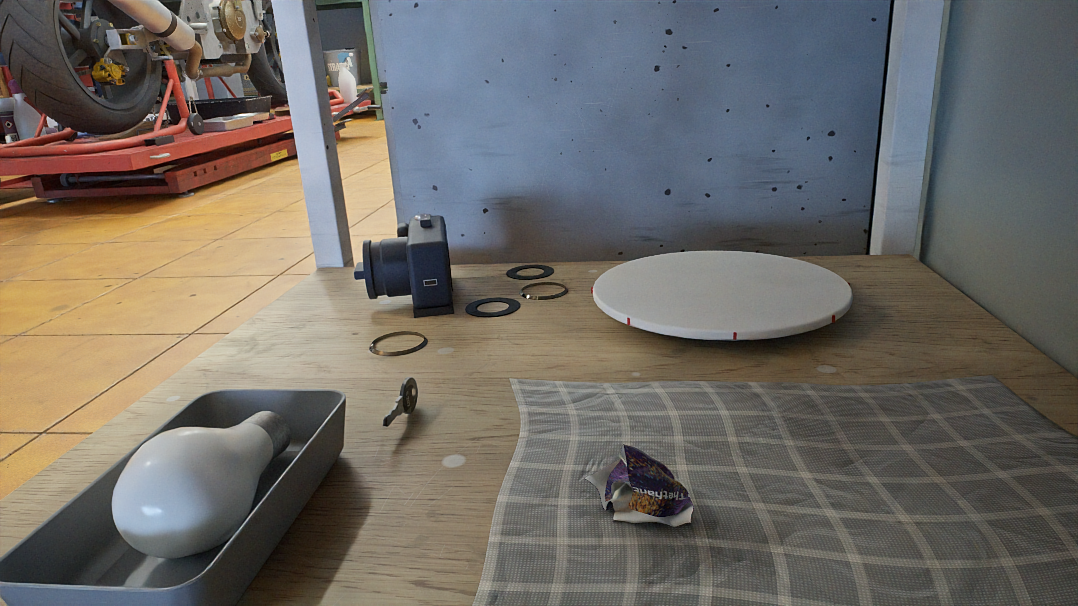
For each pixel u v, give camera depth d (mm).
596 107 770
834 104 741
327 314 628
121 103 2561
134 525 291
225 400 412
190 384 505
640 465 324
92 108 2392
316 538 333
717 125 761
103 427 451
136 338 1230
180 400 482
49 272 1686
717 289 560
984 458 361
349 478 380
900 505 329
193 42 2647
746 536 315
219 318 1303
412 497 360
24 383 1076
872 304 573
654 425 411
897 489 341
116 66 2475
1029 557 293
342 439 394
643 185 792
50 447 884
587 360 504
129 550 330
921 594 277
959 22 629
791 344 509
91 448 427
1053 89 492
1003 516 318
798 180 771
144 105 2651
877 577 287
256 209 2276
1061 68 482
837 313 502
